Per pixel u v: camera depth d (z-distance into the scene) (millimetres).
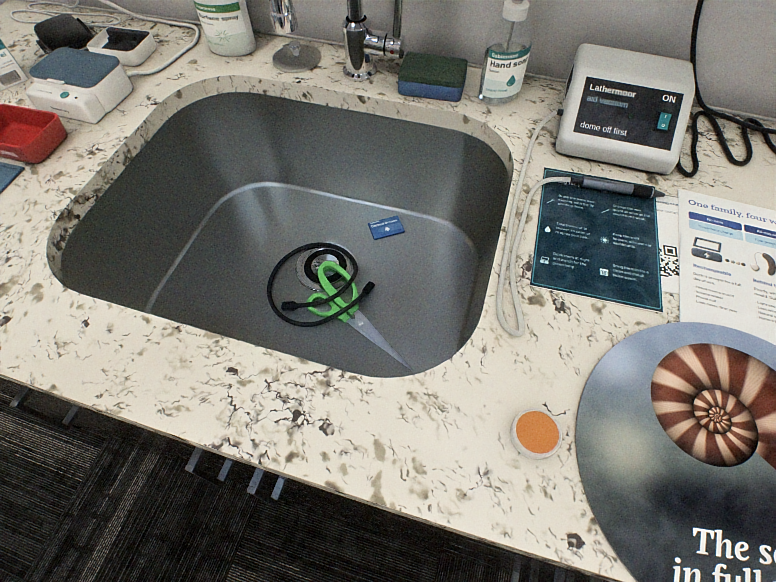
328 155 794
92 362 450
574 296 487
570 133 575
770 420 409
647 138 560
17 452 1285
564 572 658
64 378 441
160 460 1274
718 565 350
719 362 440
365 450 404
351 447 405
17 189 580
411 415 420
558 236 529
